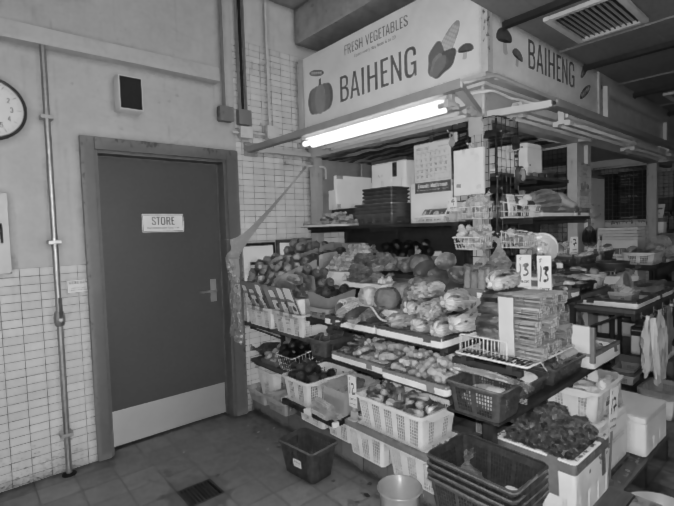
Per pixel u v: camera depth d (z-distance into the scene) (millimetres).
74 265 2821
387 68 3117
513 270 2151
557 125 2715
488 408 1840
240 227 3549
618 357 4452
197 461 2884
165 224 3291
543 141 3470
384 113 2529
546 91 3043
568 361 2432
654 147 3926
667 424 3203
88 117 2857
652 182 5096
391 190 3173
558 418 2055
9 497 2545
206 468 2795
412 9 2924
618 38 2943
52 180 2676
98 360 2895
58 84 2746
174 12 3203
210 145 3401
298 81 3882
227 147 3493
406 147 3511
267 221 3744
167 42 3175
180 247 3369
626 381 3529
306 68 3810
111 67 2939
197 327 3468
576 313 3324
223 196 3485
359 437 2575
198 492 2537
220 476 2698
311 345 2922
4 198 2486
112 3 2936
